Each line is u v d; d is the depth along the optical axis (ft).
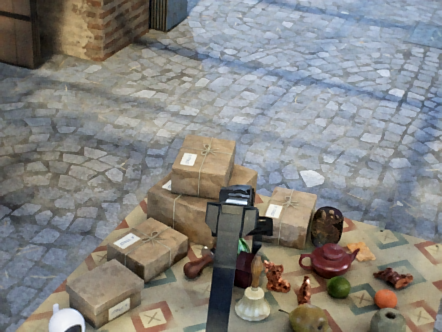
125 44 16.886
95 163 12.410
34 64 15.433
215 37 17.836
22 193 11.487
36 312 5.526
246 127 13.924
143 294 5.785
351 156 13.268
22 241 10.458
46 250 10.320
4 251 10.235
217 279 4.514
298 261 6.078
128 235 6.103
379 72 16.695
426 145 13.837
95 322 5.383
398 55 17.687
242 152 13.094
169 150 12.975
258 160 12.886
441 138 14.112
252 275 5.528
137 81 15.359
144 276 5.847
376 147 13.640
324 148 13.449
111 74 15.564
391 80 16.339
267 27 18.693
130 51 16.705
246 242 6.199
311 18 19.526
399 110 15.045
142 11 17.265
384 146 13.674
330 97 15.363
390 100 15.464
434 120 14.769
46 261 10.107
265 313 5.652
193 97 14.897
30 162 12.299
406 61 17.386
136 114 14.061
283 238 6.416
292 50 17.467
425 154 13.514
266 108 14.699
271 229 5.909
